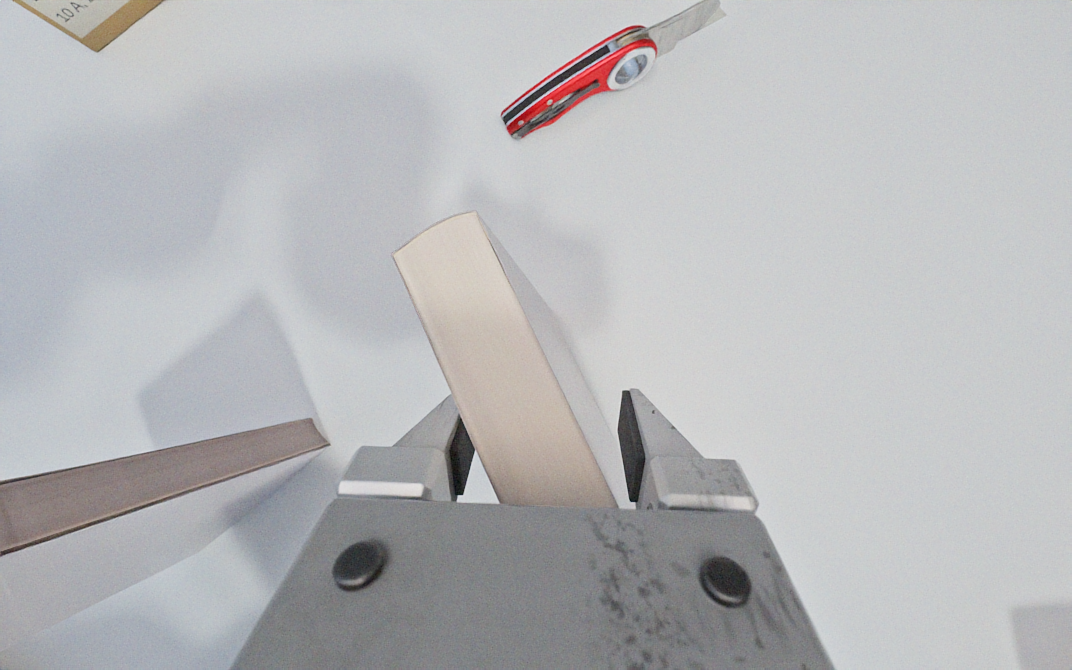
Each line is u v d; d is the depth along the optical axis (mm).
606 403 279
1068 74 263
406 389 293
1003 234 261
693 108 285
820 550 260
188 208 318
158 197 321
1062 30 265
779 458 266
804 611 52
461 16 306
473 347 97
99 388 316
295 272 306
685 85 287
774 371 269
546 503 94
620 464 196
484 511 63
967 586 251
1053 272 257
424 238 100
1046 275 257
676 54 288
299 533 294
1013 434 254
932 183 267
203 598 298
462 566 55
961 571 252
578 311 284
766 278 274
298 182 310
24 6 290
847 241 270
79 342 320
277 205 311
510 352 96
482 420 96
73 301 323
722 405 271
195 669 295
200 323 311
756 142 279
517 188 294
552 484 94
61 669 305
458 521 61
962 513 254
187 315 313
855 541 259
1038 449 252
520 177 294
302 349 302
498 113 298
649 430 94
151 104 327
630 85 286
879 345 264
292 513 295
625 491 139
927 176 268
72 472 159
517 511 63
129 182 324
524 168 294
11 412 322
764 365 270
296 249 307
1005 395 256
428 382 291
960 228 264
